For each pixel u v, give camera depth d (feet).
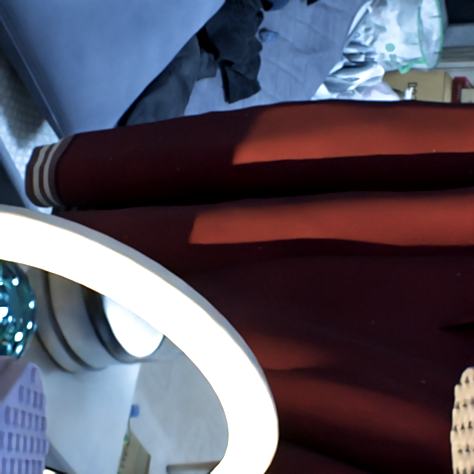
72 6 3.669
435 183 2.247
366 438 1.590
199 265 2.204
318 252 2.113
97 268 0.882
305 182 2.404
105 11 3.810
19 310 0.986
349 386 1.650
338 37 7.300
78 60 3.810
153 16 4.093
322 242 2.107
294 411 1.676
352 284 1.999
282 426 1.692
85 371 1.041
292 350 1.765
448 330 1.863
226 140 2.534
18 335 1.025
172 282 0.894
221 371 0.953
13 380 0.416
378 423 1.583
